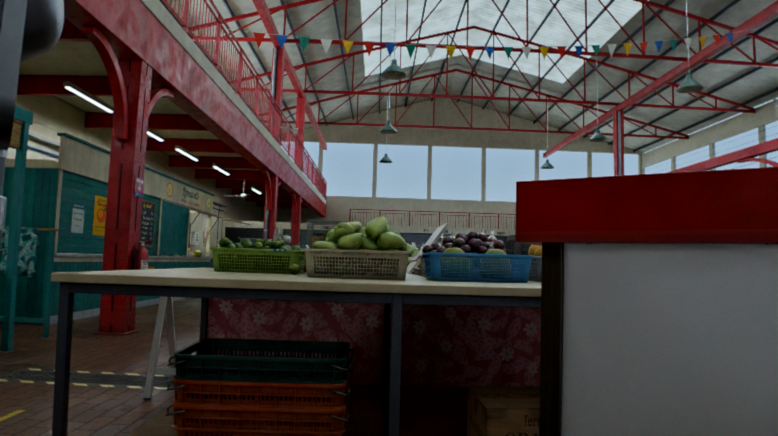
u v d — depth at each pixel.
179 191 10.891
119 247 6.093
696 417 0.848
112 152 6.177
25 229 5.612
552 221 0.989
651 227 0.893
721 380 0.833
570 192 0.975
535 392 2.015
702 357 0.851
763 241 0.801
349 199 29.257
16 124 4.744
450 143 29.646
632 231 0.910
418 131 29.652
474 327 3.259
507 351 3.264
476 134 29.725
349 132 29.546
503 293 1.726
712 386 0.839
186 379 1.772
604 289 0.946
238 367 1.794
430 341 3.250
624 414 0.909
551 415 0.969
